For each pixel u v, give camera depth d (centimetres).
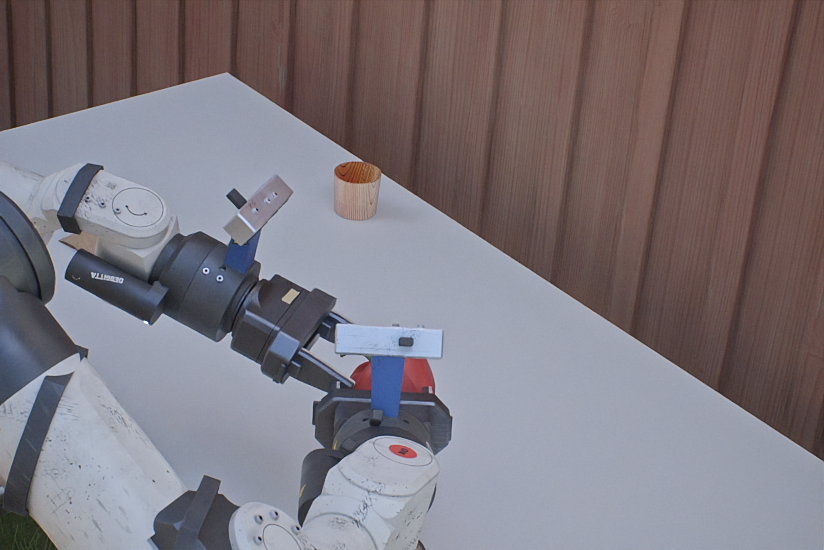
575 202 230.5
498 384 203.5
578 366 207.7
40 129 246.7
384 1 250.3
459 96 243.1
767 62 197.3
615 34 216.4
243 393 198.3
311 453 151.9
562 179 229.5
